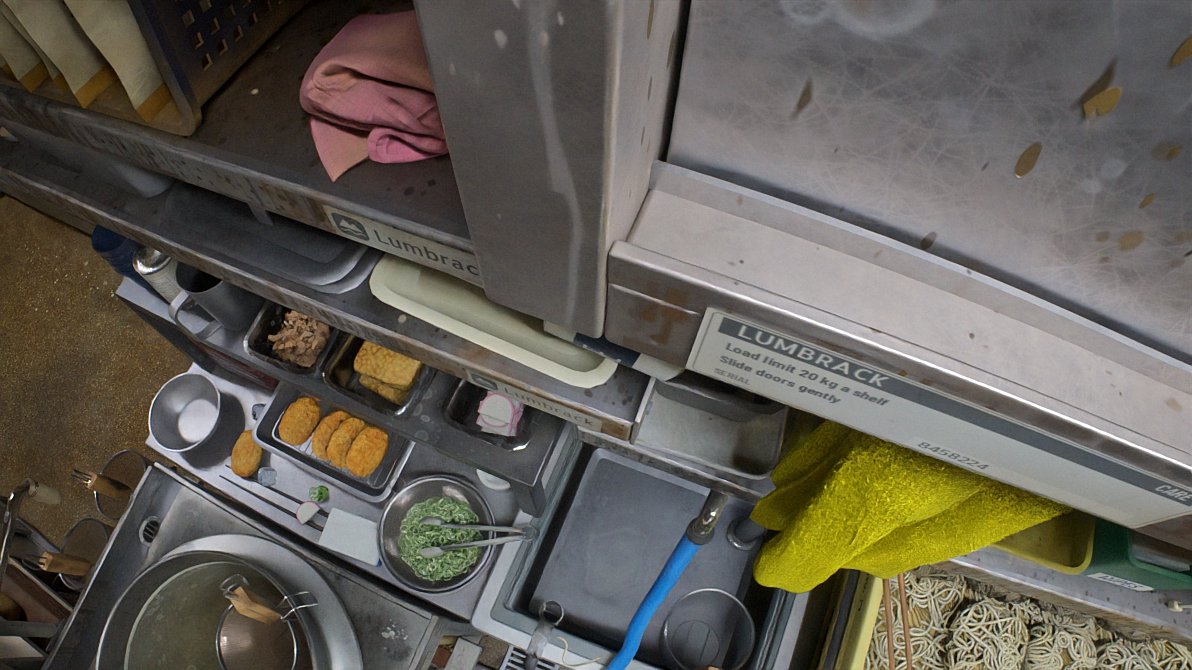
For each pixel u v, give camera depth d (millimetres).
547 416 793
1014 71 79
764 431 540
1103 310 108
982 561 484
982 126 89
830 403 125
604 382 332
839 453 288
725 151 119
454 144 101
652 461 546
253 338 779
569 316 138
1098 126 78
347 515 993
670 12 93
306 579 916
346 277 375
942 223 111
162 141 266
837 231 120
